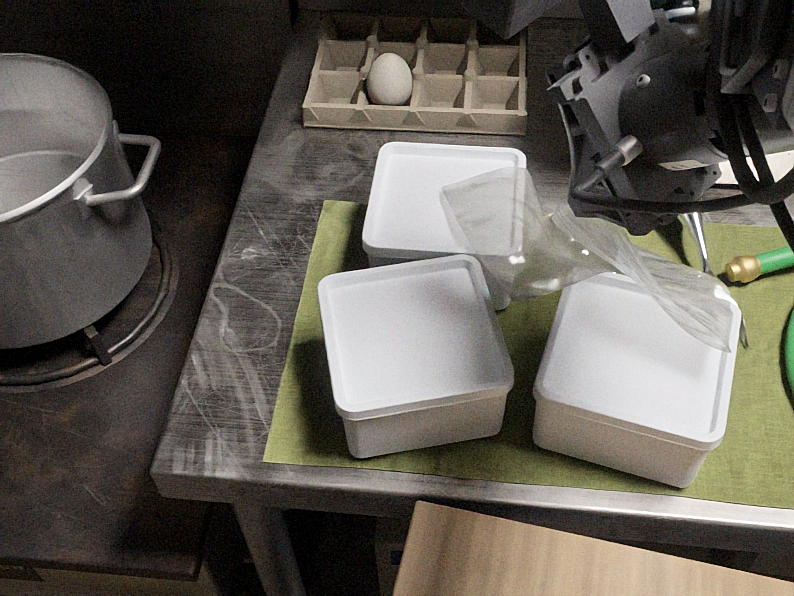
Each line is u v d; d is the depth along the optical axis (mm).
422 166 702
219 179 1064
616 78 435
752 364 650
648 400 556
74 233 787
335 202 773
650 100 415
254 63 1024
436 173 696
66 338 914
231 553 870
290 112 856
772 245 724
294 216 765
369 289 622
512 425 624
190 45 1015
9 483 812
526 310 689
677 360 574
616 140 435
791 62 283
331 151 818
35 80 891
